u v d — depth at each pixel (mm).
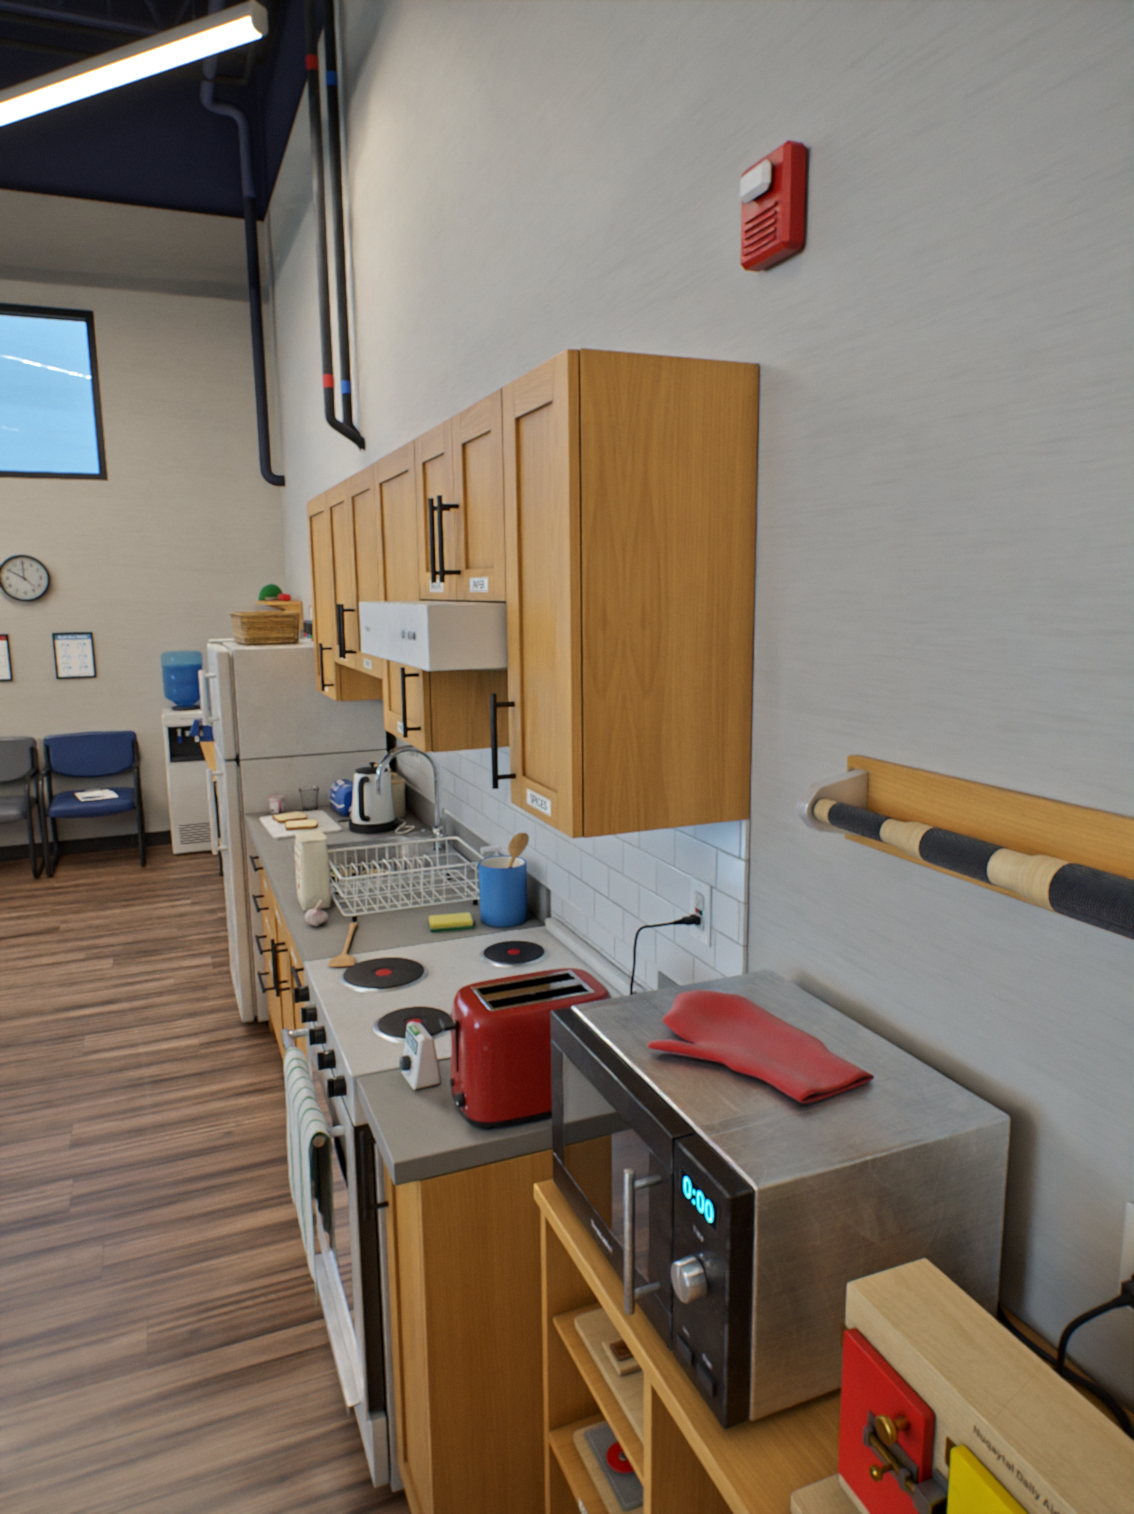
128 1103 3446
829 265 1347
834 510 1377
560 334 2206
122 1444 2065
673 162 1704
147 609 6715
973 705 1168
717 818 1609
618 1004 1393
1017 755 1114
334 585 3323
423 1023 1937
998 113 1072
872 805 1319
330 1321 2138
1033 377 1056
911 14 1176
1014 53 1047
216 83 6391
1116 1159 1034
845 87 1291
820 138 1345
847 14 1277
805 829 1496
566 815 1531
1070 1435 733
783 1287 999
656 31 1723
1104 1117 1043
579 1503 1387
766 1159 1012
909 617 1256
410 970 2208
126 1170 3046
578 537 1444
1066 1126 1090
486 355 2677
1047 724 1073
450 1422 1592
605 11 1892
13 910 5569
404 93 3228
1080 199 988
